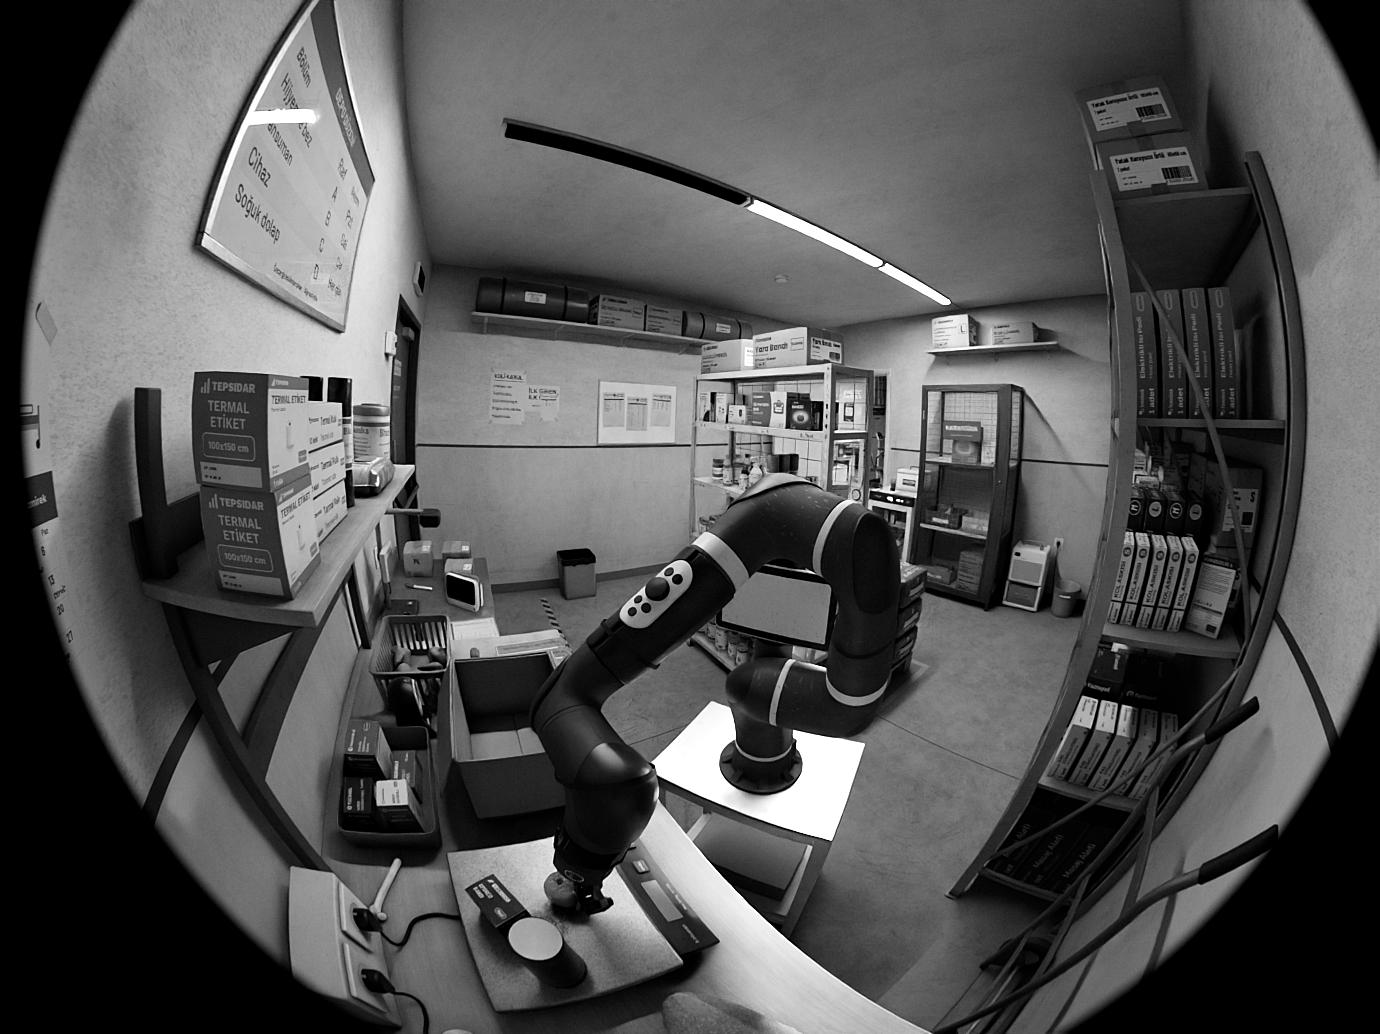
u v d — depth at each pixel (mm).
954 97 956
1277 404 270
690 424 3983
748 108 1197
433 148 1225
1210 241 462
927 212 1789
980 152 1205
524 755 455
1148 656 596
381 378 1373
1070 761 504
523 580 2991
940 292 3068
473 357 2800
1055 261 1989
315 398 457
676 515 3886
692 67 998
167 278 124
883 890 628
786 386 4501
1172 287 801
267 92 204
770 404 1989
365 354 1103
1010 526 2924
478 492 2811
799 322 4736
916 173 1464
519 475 3018
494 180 1579
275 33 153
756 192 1810
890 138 1263
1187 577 420
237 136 177
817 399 4784
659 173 1577
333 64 352
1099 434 2326
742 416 2149
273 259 382
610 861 234
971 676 1846
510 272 2953
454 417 2711
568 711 341
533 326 3005
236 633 151
